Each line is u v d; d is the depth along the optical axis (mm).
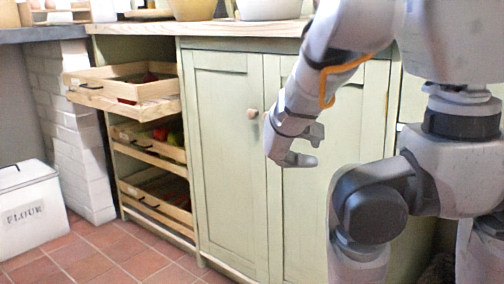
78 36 1530
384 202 494
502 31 412
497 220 599
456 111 470
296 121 526
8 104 1832
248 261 1262
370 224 510
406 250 1027
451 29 409
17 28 1371
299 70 445
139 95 1154
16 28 1374
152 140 1464
